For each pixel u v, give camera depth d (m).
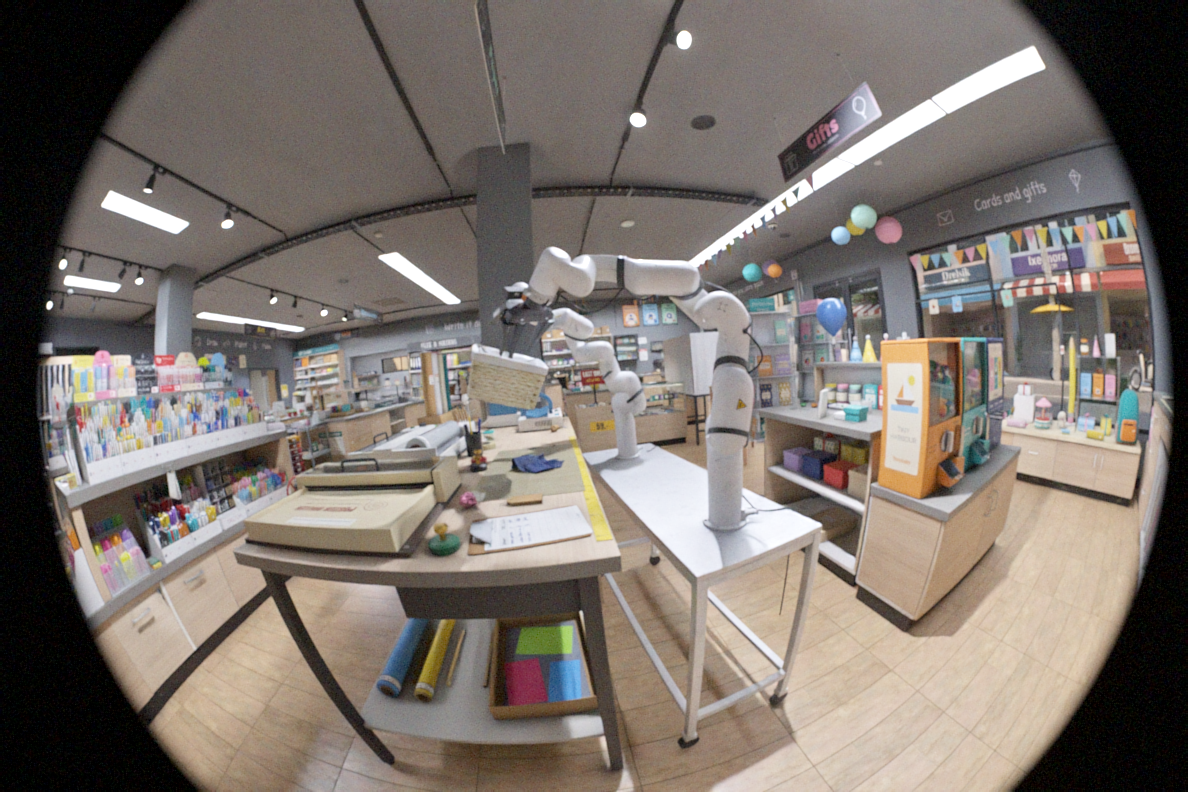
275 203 1.840
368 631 1.236
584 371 4.536
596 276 0.898
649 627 1.382
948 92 0.911
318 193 2.019
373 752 0.555
